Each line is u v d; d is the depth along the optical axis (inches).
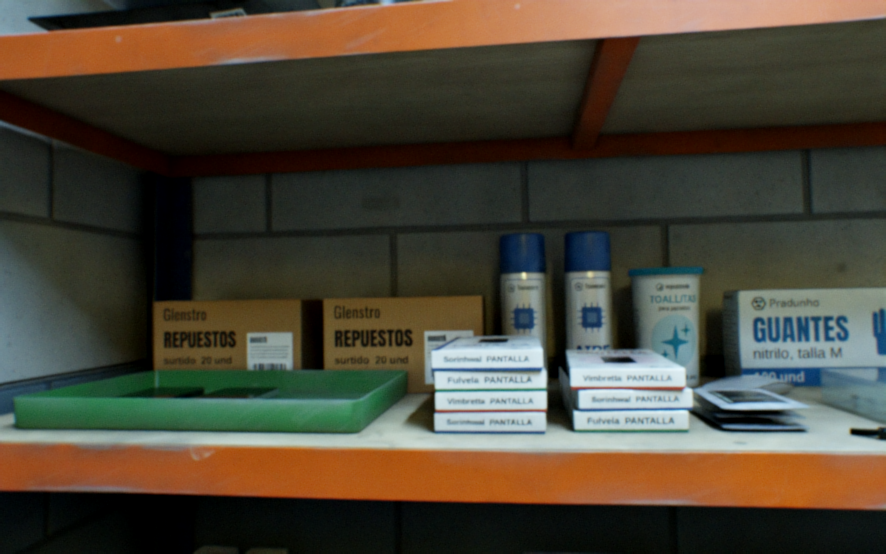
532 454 17.84
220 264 36.75
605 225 34.19
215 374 29.70
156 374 30.04
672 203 33.66
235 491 18.91
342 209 35.96
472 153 34.75
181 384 29.86
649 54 22.58
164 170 36.37
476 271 34.83
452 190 35.19
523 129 32.51
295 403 20.32
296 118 29.73
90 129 30.17
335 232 36.11
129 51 20.00
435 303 28.90
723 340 30.62
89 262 32.02
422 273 35.21
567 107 28.83
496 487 17.93
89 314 31.93
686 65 23.72
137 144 33.85
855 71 24.69
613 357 23.40
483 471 18.00
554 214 34.43
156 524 34.82
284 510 35.62
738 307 28.57
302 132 32.23
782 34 21.00
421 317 28.92
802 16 17.42
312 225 36.15
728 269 33.12
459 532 34.30
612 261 33.91
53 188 29.79
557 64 23.44
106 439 19.86
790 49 22.31
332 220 36.01
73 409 21.33
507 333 30.25
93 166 32.51
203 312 30.19
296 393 28.62
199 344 30.14
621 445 17.94
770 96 27.62
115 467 19.44
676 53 22.52
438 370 20.05
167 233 36.69
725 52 22.49
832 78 25.44
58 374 29.80
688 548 32.75
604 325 29.55
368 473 18.42
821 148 32.78
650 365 20.44
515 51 22.13
